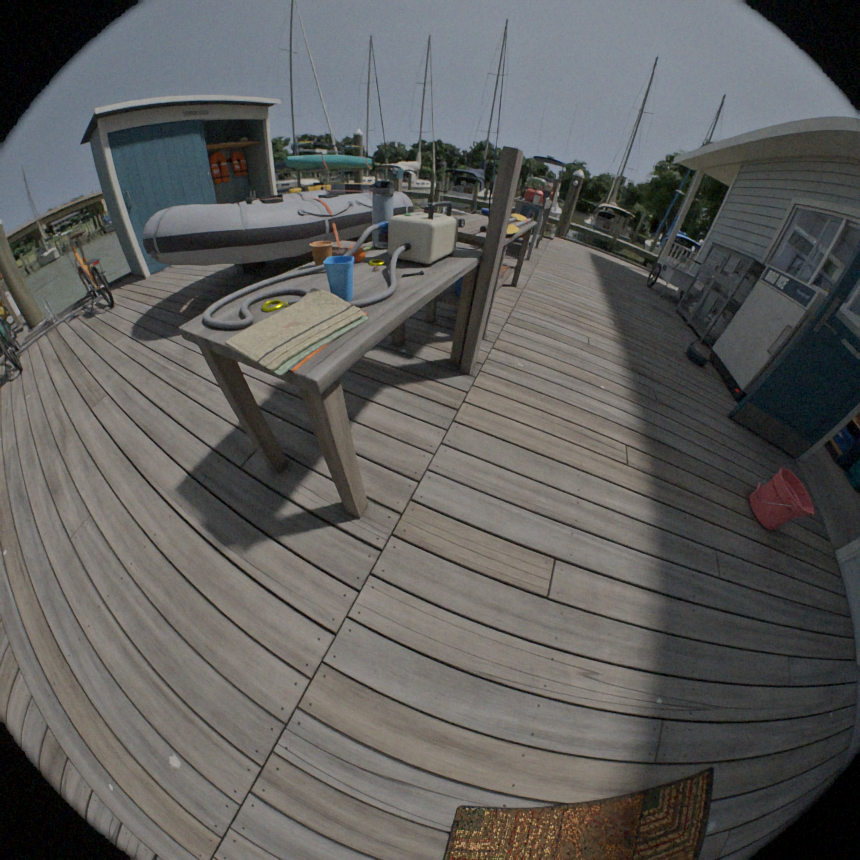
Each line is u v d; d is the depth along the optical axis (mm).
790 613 662
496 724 526
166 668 460
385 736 487
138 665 432
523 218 2070
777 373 1220
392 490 974
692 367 2091
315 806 331
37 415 867
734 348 1928
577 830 302
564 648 669
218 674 502
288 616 653
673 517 1004
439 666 623
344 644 631
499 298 2302
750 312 1734
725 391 1925
